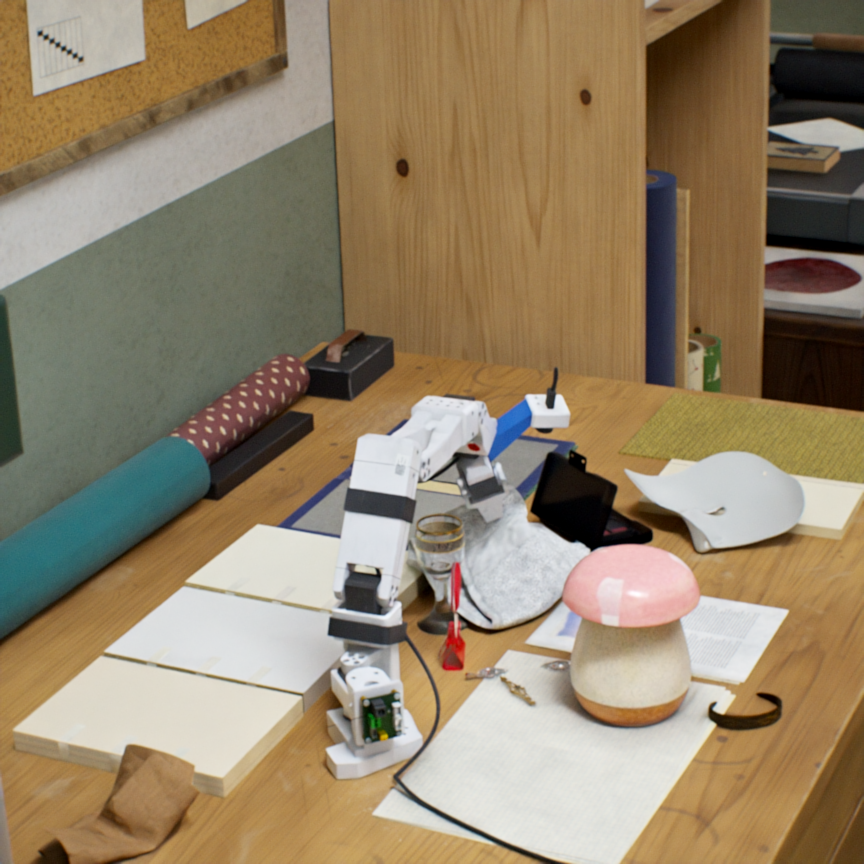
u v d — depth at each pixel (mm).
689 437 2404
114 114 2228
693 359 2956
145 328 2367
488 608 2002
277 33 2516
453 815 1690
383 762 1760
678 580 1773
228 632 1961
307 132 2654
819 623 1977
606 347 2658
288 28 2572
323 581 2054
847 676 1880
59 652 1977
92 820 1681
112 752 1764
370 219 2738
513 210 2644
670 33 3033
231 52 2432
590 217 2601
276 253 2624
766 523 2152
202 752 1760
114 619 2037
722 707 1837
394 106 2662
